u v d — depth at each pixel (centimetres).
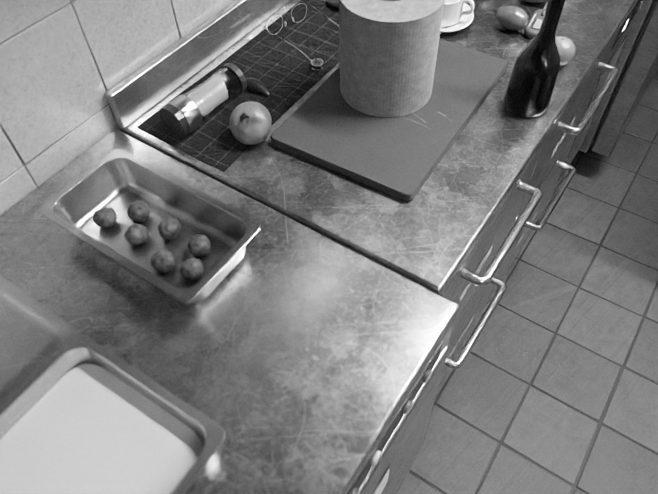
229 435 78.0
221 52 130.4
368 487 89.2
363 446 76.6
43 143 104.8
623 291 193.1
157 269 92.5
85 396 78.2
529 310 189.4
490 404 170.4
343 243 98.2
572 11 137.6
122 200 104.0
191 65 124.2
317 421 78.8
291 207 102.4
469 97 116.7
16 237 99.7
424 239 97.4
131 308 90.5
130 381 77.3
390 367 83.4
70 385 79.2
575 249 204.0
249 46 132.2
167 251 93.3
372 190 104.4
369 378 82.4
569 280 196.2
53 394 78.5
